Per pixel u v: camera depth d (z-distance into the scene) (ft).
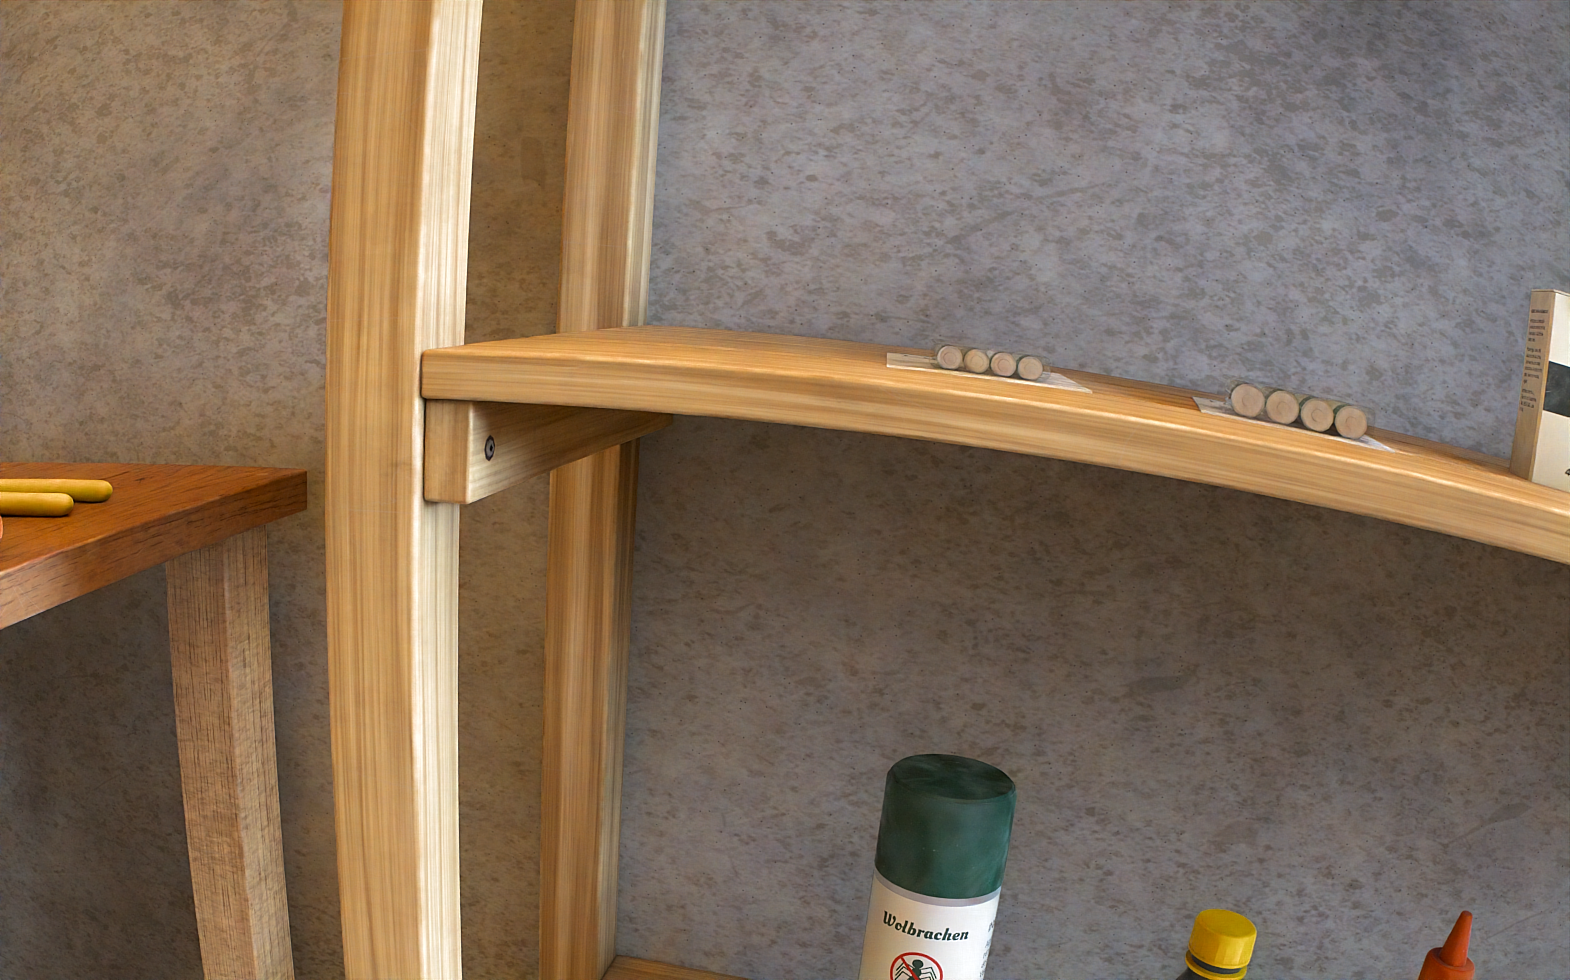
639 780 2.761
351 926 1.852
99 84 2.411
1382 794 2.337
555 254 2.357
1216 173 1.973
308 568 2.767
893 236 2.186
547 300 2.399
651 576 2.576
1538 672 2.144
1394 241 1.920
